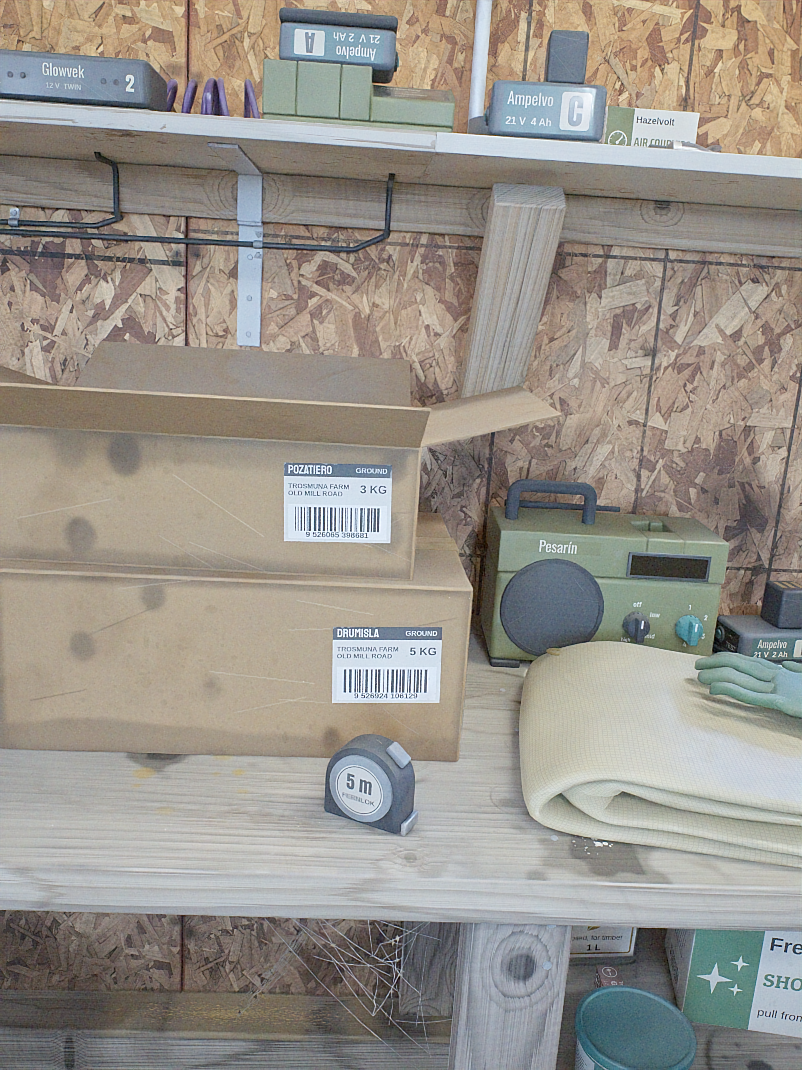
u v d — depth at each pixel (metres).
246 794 0.828
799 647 1.186
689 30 1.158
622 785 0.794
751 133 1.190
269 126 0.887
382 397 1.112
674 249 1.211
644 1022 0.922
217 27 1.136
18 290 1.202
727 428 1.283
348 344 1.235
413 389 1.253
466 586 0.869
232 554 0.863
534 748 0.864
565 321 1.239
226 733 0.886
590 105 0.957
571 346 1.247
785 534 1.323
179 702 0.875
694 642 1.108
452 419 0.950
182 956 1.462
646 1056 0.880
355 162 1.012
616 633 1.139
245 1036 1.398
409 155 0.933
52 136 0.960
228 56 1.145
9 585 0.839
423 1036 1.415
